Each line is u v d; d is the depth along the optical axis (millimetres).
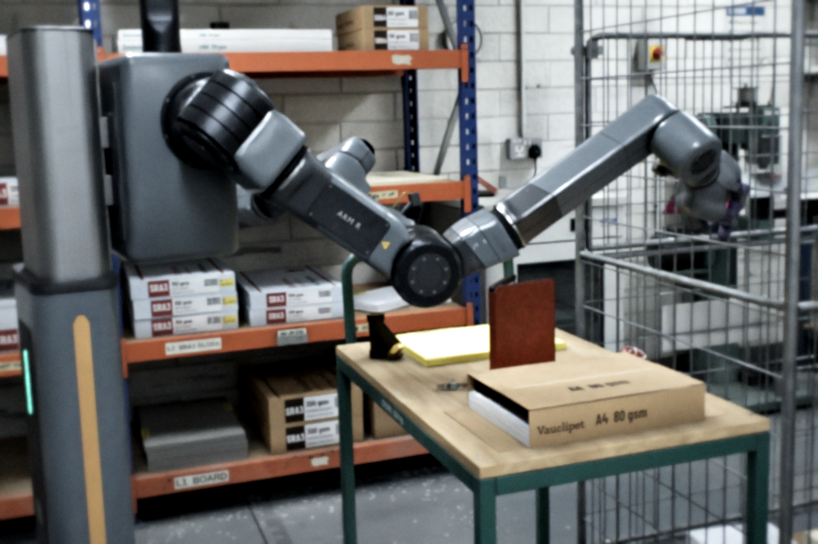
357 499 3155
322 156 1781
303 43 3042
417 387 1666
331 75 3617
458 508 3060
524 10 3916
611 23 4055
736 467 3327
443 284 1393
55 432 1361
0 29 3285
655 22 4124
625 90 4115
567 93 4026
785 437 1566
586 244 2180
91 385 1371
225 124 1255
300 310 3136
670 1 4136
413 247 1370
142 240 1379
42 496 1419
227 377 3691
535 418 1349
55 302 1336
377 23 3109
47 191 1332
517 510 3031
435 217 3763
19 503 2873
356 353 1911
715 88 4264
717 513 2963
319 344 3798
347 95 3715
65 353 1349
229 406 3412
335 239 1353
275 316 3113
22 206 1447
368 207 1349
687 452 1399
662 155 1415
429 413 1522
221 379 3684
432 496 3161
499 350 1620
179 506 3144
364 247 1361
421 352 1842
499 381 1491
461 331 2003
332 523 2978
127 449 1425
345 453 1991
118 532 1413
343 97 3711
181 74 1361
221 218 1423
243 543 2859
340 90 3706
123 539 1420
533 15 3932
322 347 3803
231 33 2965
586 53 2110
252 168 1277
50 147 1325
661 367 1536
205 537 2907
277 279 3325
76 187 1347
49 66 1313
